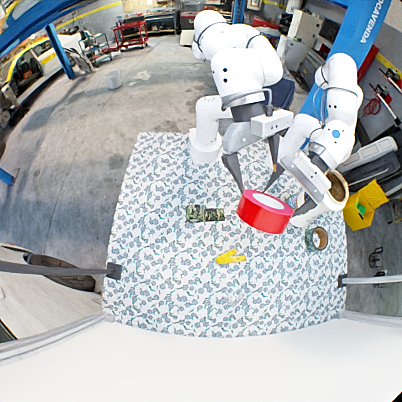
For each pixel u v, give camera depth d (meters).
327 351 0.225
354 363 0.121
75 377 0.124
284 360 0.252
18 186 1.673
